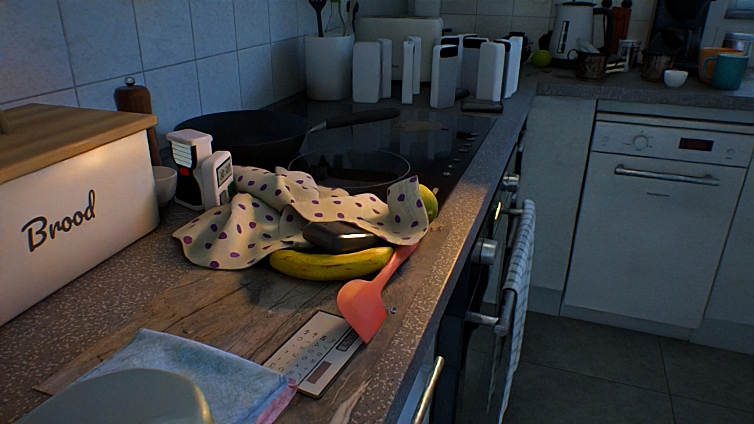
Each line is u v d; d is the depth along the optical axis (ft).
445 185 2.838
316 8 4.794
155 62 3.246
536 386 5.771
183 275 2.022
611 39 6.296
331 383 1.483
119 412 0.769
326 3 5.303
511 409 5.465
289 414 1.389
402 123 3.979
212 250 2.098
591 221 6.081
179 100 3.498
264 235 2.275
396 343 1.665
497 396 5.631
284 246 2.068
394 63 5.292
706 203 5.598
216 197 2.438
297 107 4.413
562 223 6.262
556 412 5.431
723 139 5.315
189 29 3.488
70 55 2.689
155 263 2.102
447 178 2.934
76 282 1.970
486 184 2.911
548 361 6.143
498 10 7.401
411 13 7.817
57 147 1.836
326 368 1.539
